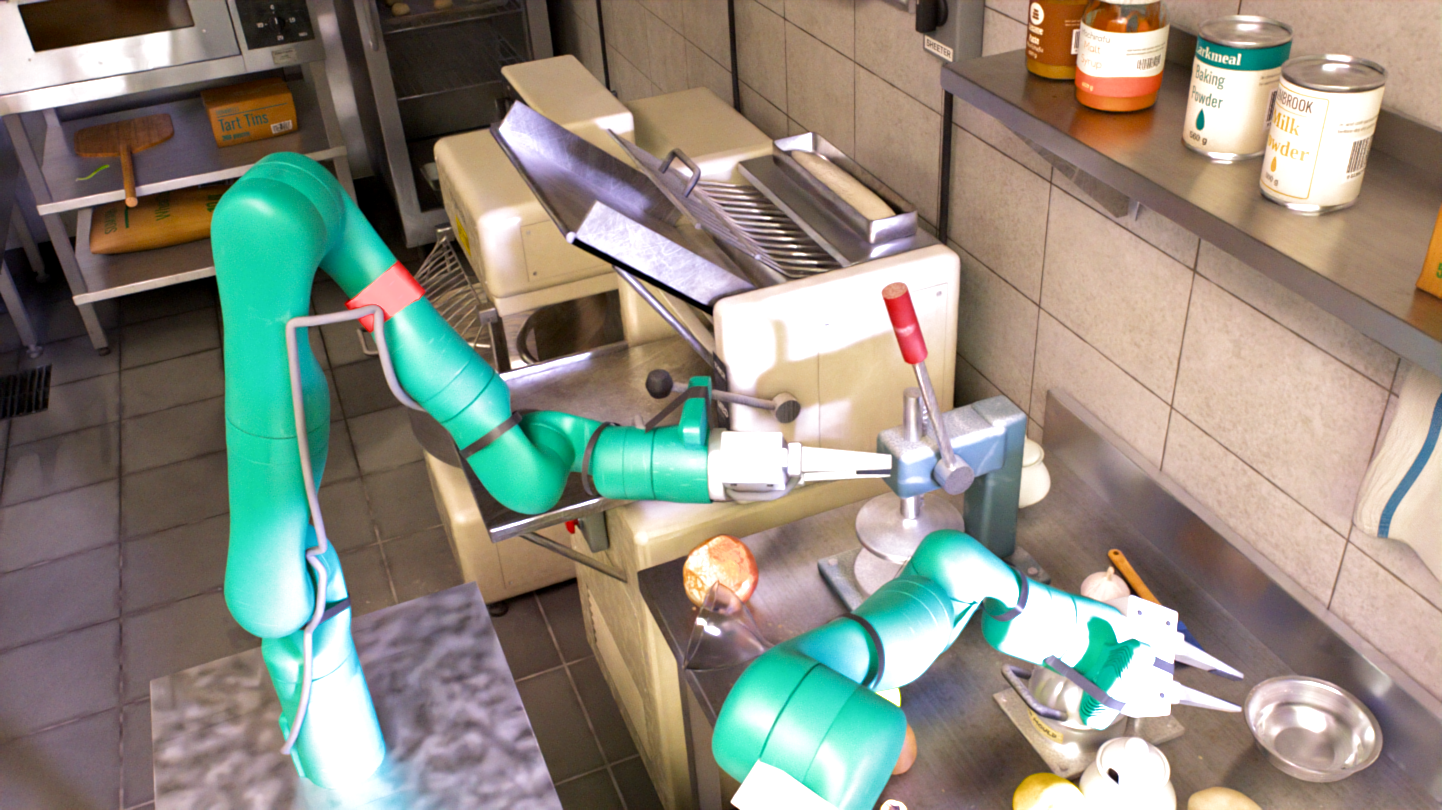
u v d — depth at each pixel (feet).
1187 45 4.633
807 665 2.595
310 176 3.416
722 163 7.033
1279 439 4.790
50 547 10.253
